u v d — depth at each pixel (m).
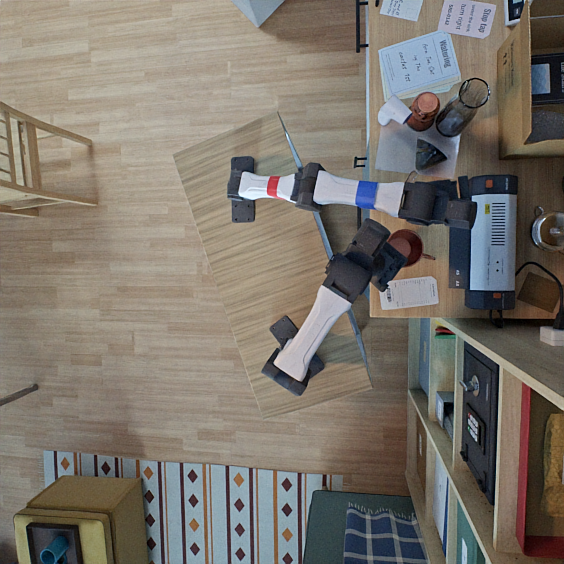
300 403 1.232
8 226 2.273
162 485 2.201
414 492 1.796
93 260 2.198
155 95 2.092
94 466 2.262
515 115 0.943
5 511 2.385
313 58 1.954
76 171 2.186
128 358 2.196
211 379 2.126
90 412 2.253
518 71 0.918
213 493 2.155
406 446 1.983
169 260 2.128
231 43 2.014
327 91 1.952
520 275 1.063
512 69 0.949
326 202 0.865
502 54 1.004
